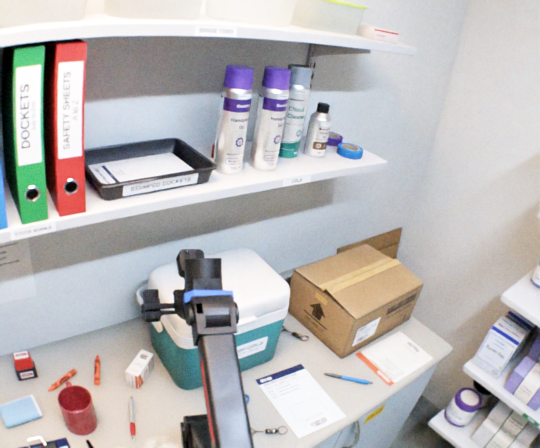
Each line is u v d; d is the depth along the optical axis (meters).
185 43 0.962
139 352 1.083
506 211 1.622
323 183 1.504
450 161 1.786
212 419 0.568
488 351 1.393
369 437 1.350
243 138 0.962
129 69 0.910
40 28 0.547
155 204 0.834
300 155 1.169
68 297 1.080
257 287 1.087
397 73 1.473
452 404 1.571
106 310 1.181
